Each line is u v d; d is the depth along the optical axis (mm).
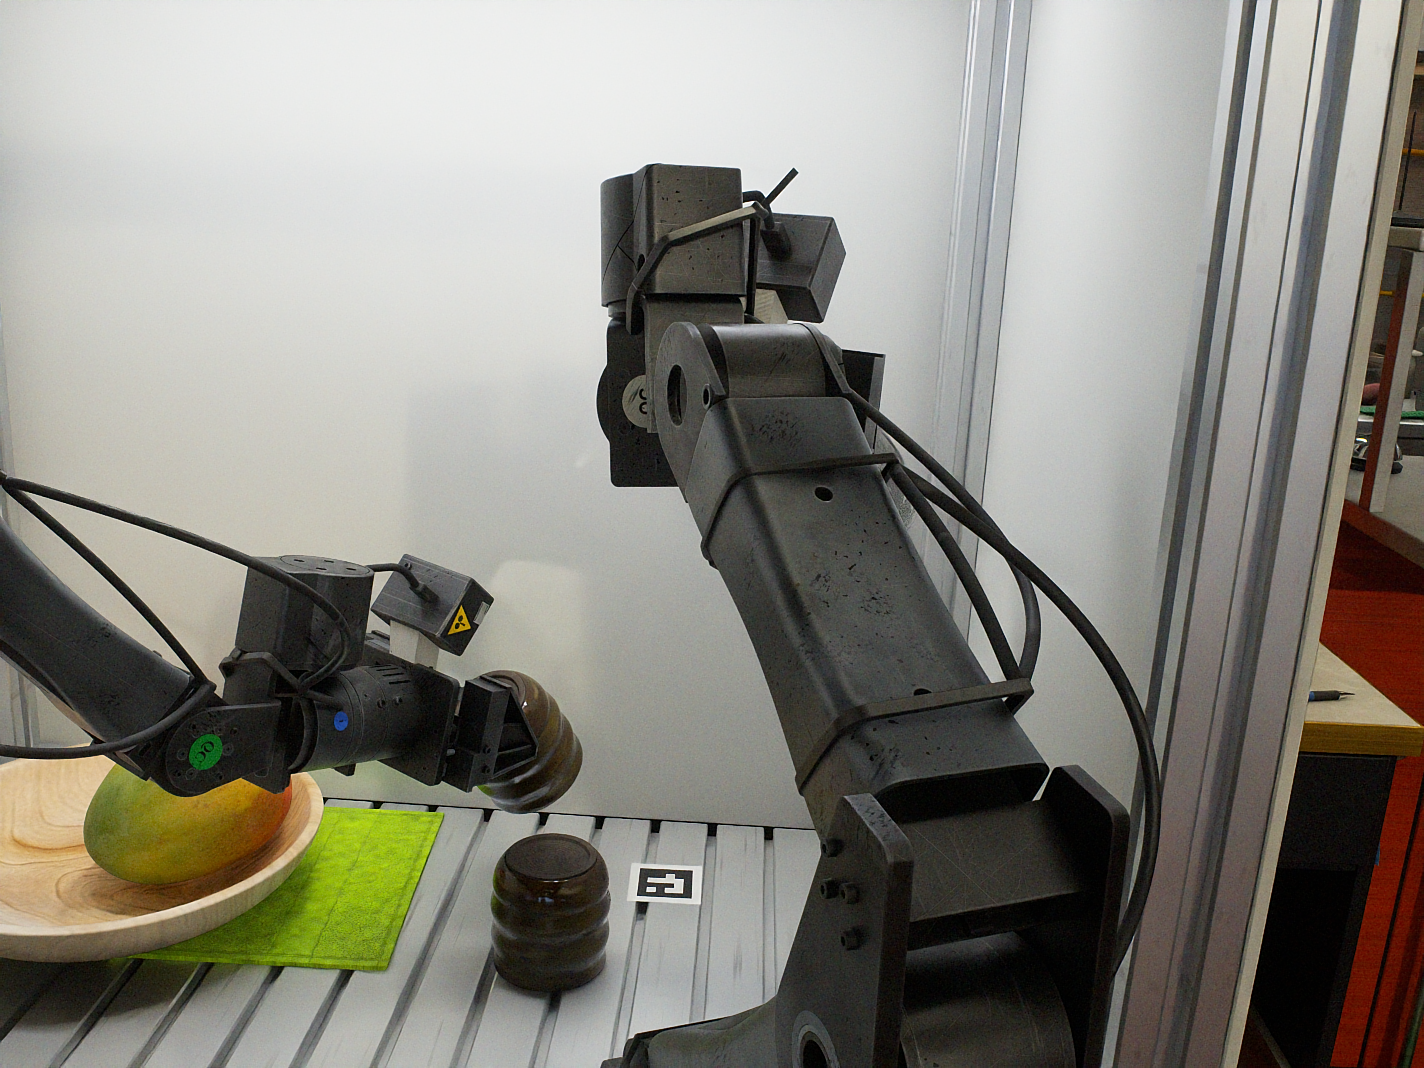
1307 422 408
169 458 1082
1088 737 680
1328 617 1720
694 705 1121
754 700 1118
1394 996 1868
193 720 702
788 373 495
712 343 500
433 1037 845
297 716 773
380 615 871
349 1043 834
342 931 950
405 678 851
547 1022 886
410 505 1084
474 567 1096
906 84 984
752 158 1002
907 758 369
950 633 417
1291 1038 1451
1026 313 897
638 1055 611
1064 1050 375
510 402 1059
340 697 796
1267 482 422
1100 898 366
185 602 1114
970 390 1011
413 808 1147
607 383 588
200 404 1069
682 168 552
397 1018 875
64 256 1041
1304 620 426
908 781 362
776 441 462
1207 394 417
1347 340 401
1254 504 425
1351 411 406
